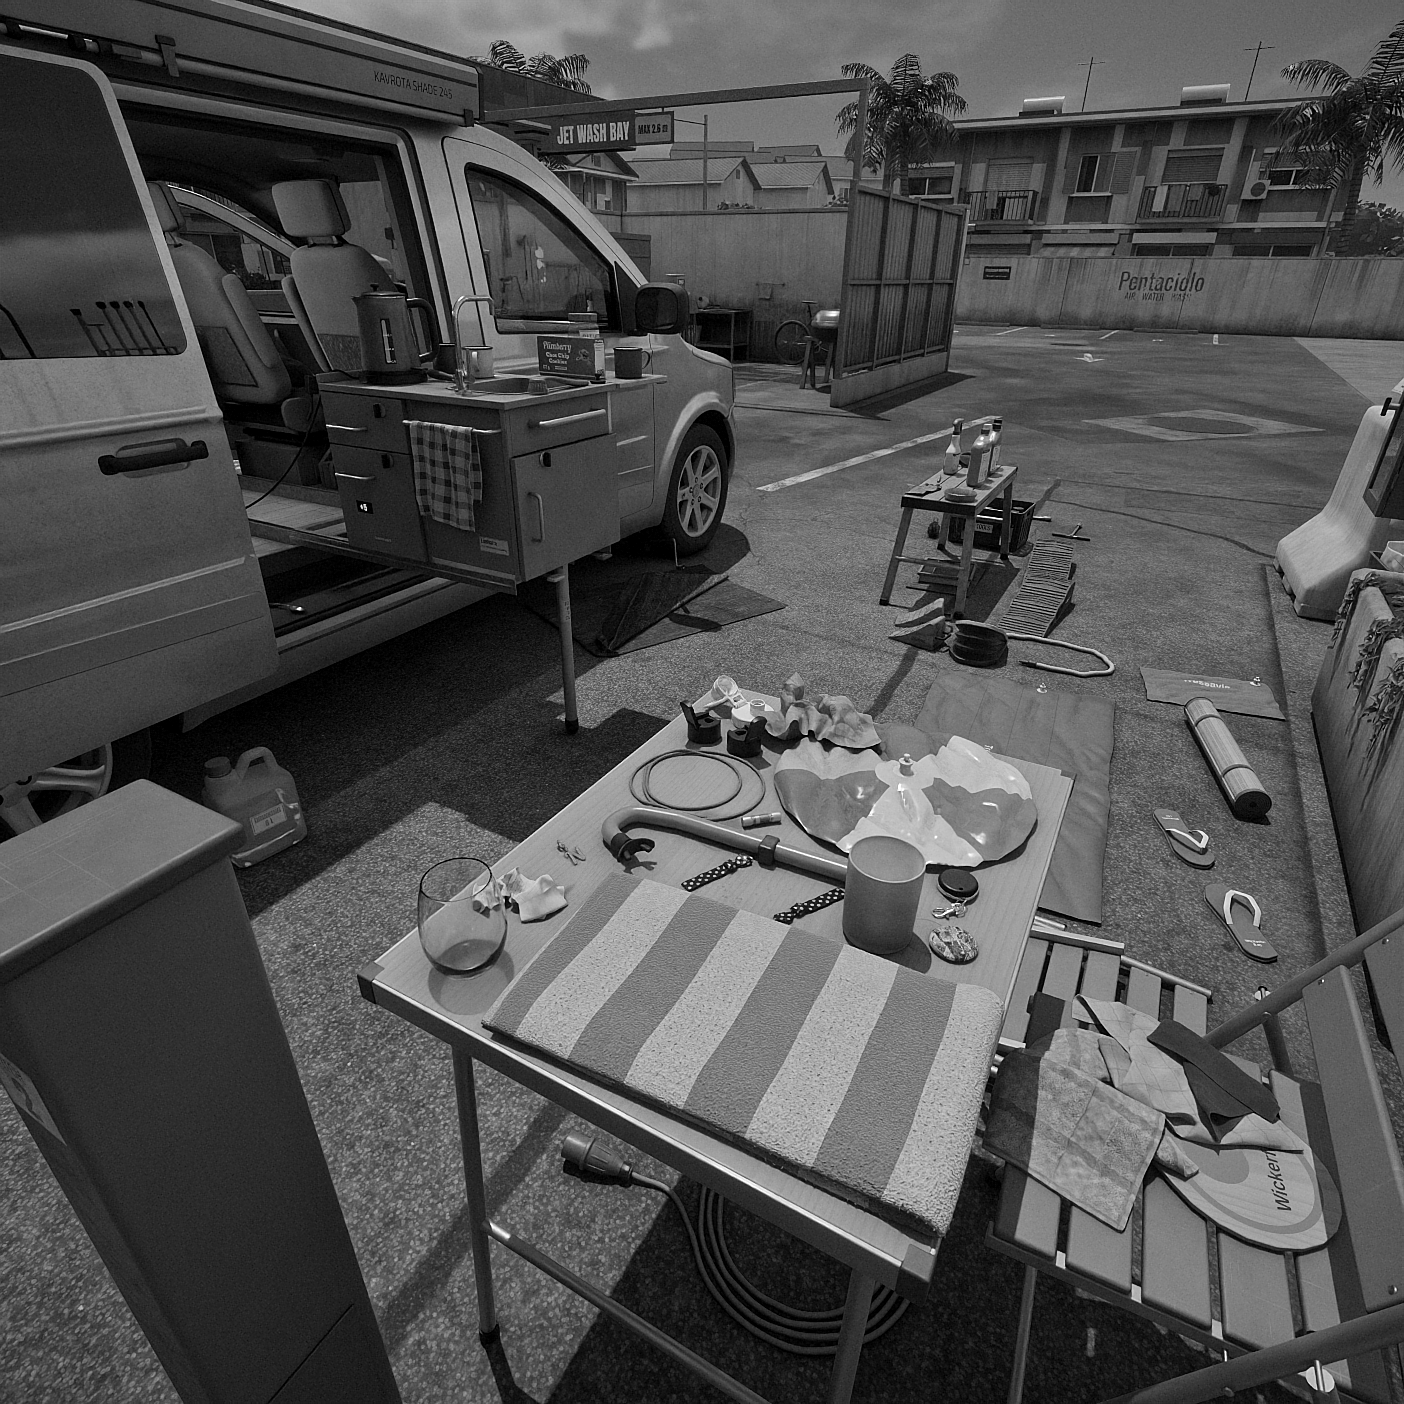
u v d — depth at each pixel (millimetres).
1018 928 929
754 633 3487
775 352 13565
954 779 1169
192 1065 607
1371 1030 1680
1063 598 3684
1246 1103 989
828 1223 639
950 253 12066
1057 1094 961
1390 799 1868
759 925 896
